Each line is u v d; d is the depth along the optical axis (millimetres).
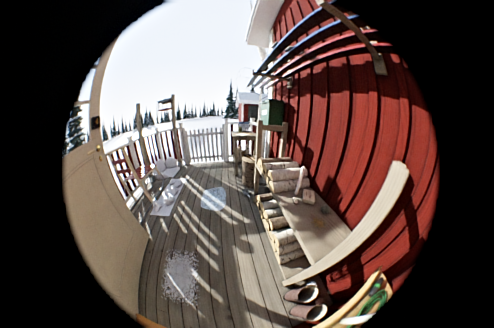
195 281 463
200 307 271
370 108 224
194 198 1332
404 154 106
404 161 110
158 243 658
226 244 819
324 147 603
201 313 224
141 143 1205
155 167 1253
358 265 228
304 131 763
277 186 679
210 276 532
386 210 84
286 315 238
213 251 740
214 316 227
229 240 860
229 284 495
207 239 840
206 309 268
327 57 262
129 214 490
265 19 461
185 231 872
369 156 294
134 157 1098
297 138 893
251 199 1389
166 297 237
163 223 886
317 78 487
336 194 522
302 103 731
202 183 1662
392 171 78
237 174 1899
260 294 428
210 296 378
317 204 570
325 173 615
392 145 164
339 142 464
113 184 362
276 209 884
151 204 1064
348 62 209
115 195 369
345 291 194
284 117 1056
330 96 449
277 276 557
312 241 363
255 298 399
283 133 990
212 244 801
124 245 298
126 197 870
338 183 508
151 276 337
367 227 123
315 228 422
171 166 2084
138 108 933
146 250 532
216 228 966
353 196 398
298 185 623
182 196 1339
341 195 483
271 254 741
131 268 234
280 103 956
